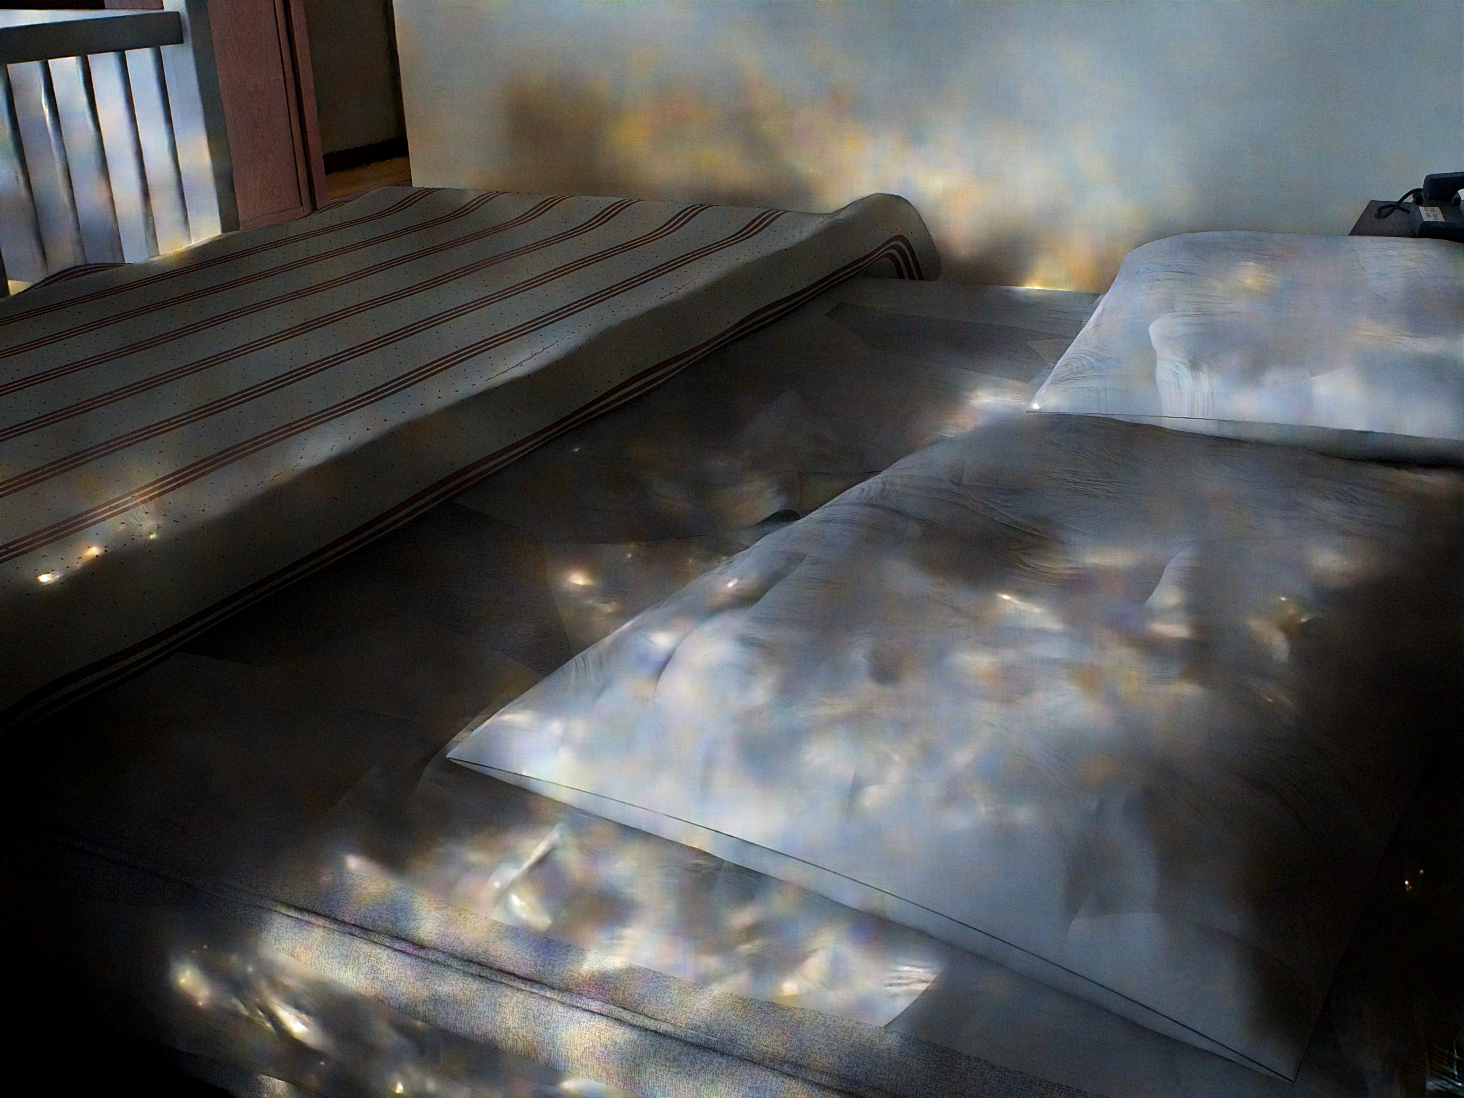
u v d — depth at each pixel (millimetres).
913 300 2074
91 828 952
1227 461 1106
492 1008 813
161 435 1425
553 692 884
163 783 974
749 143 3393
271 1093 925
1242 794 725
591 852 876
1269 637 841
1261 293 1604
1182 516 1024
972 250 3255
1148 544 991
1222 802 720
